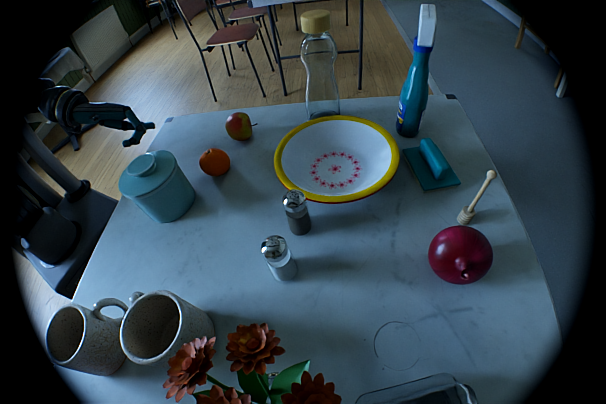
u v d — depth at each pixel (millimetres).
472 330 300
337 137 511
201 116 663
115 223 482
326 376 295
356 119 495
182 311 276
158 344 324
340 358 305
